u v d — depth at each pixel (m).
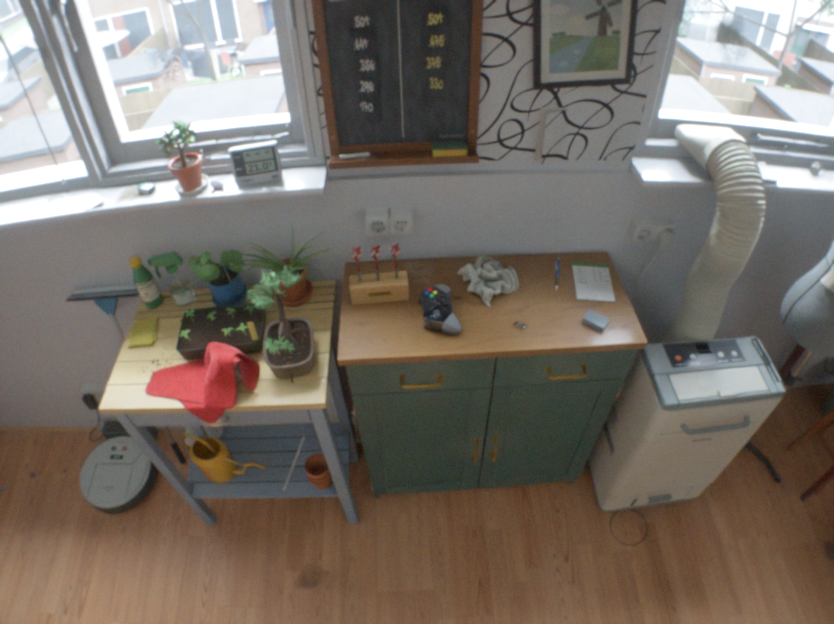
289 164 1.296
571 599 1.642
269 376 1.293
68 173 1.279
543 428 1.593
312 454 1.754
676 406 1.307
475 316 1.350
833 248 1.215
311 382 1.282
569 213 1.432
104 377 1.823
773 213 1.457
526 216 1.432
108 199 1.238
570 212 1.430
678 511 1.844
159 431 2.082
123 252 1.409
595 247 1.529
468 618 1.609
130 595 1.604
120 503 1.767
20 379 1.804
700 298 1.369
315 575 1.704
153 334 1.375
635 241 1.464
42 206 1.237
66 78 1.055
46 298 1.507
